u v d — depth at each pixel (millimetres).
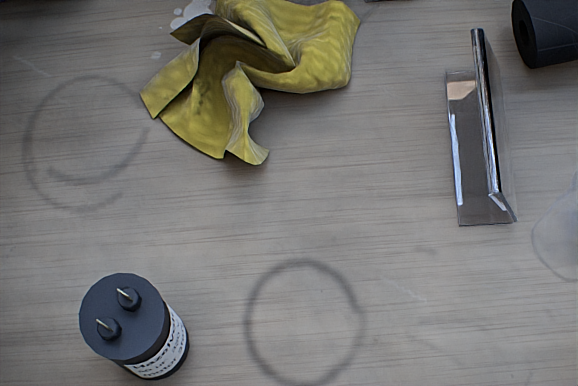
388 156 508
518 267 493
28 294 486
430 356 480
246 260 492
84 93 516
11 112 513
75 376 475
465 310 486
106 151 507
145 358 420
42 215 497
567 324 485
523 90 519
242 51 510
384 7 532
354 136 511
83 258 491
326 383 476
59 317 483
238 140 482
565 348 482
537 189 504
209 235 495
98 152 507
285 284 489
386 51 524
